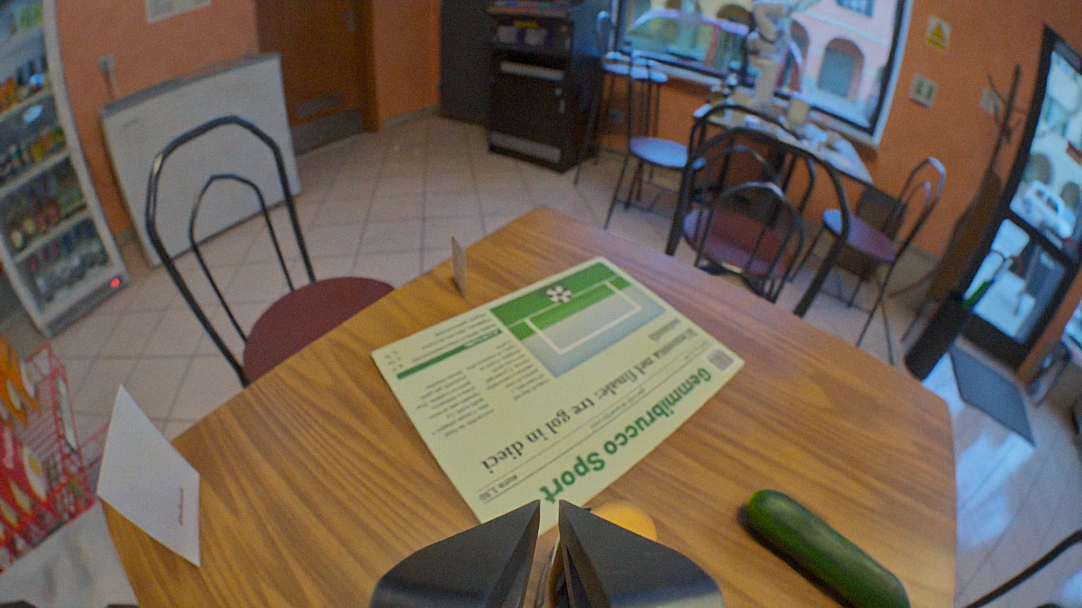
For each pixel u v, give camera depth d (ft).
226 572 0.702
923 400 1.150
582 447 1.058
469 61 9.847
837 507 0.875
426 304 1.506
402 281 5.568
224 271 5.587
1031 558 1.726
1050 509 2.089
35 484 1.019
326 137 9.900
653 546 0.251
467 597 0.188
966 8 2.983
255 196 6.645
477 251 1.790
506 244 1.844
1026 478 2.809
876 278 6.396
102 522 0.840
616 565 0.226
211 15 5.665
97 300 4.638
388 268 5.787
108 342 4.179
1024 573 0.502
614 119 8.922
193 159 5.325
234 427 1.028
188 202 5.547
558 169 8.674
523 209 7.325
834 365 1.321
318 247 6.158
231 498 0.858
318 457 0.997
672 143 6.303
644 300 1.547
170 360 4.118
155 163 1.649
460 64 10.053
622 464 1.016
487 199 7.578
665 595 0.178
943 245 5.470
